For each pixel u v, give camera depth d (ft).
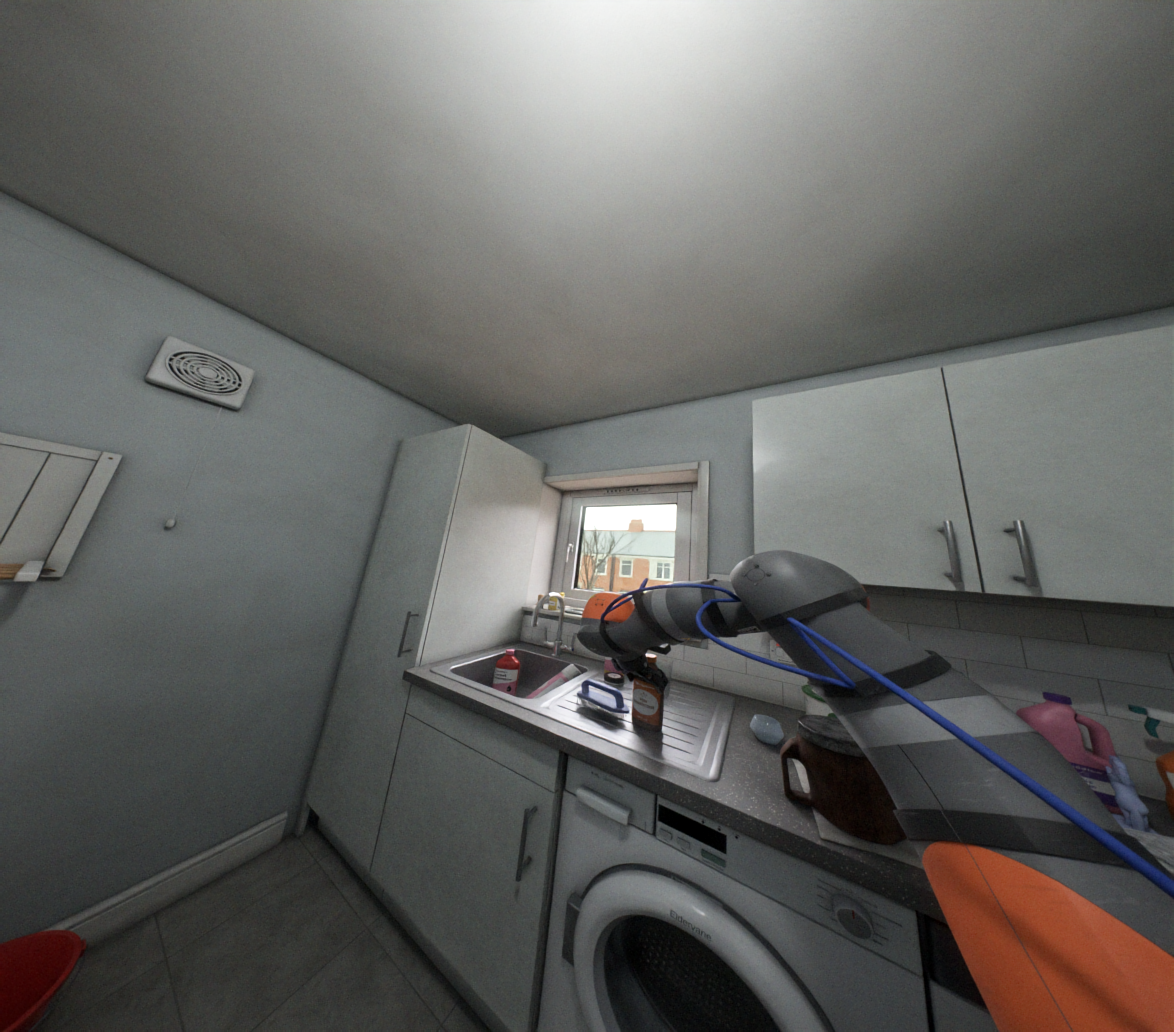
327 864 3.544
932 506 2.343
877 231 2.278
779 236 2.360
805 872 1.705
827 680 1.044
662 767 2.083
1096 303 2.702
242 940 2.817
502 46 1.579
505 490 4.891
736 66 1.587
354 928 2.968
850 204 2.128
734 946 1.682
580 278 2.829
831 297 2.832
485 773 2.752
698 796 1.858
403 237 2.578
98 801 2.767
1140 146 1.759
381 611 4.165
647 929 2.585
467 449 4.264
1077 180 1.921
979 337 3.152
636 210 2.259
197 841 3.245
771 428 3.058
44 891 2.553
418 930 2.906
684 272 2.699
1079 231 2.185
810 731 1.843
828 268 2.573
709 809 1.816
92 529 2.766
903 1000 1.455
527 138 1.917
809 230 2.304
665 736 2.494
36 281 2.571
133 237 2.755
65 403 2.669
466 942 2.448
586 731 2.447
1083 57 1.485
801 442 2.895
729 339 3.428
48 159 2.214
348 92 1.779
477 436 4.421
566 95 1.728
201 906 3.053
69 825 2.650
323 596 4.220
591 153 1.964
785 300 2.898
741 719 2.867
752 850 1.832
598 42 1.545
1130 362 2.051
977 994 1.359
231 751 3.464
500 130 1.890
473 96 1.758
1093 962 0.563
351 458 4.542
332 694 4.253
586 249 2.565
